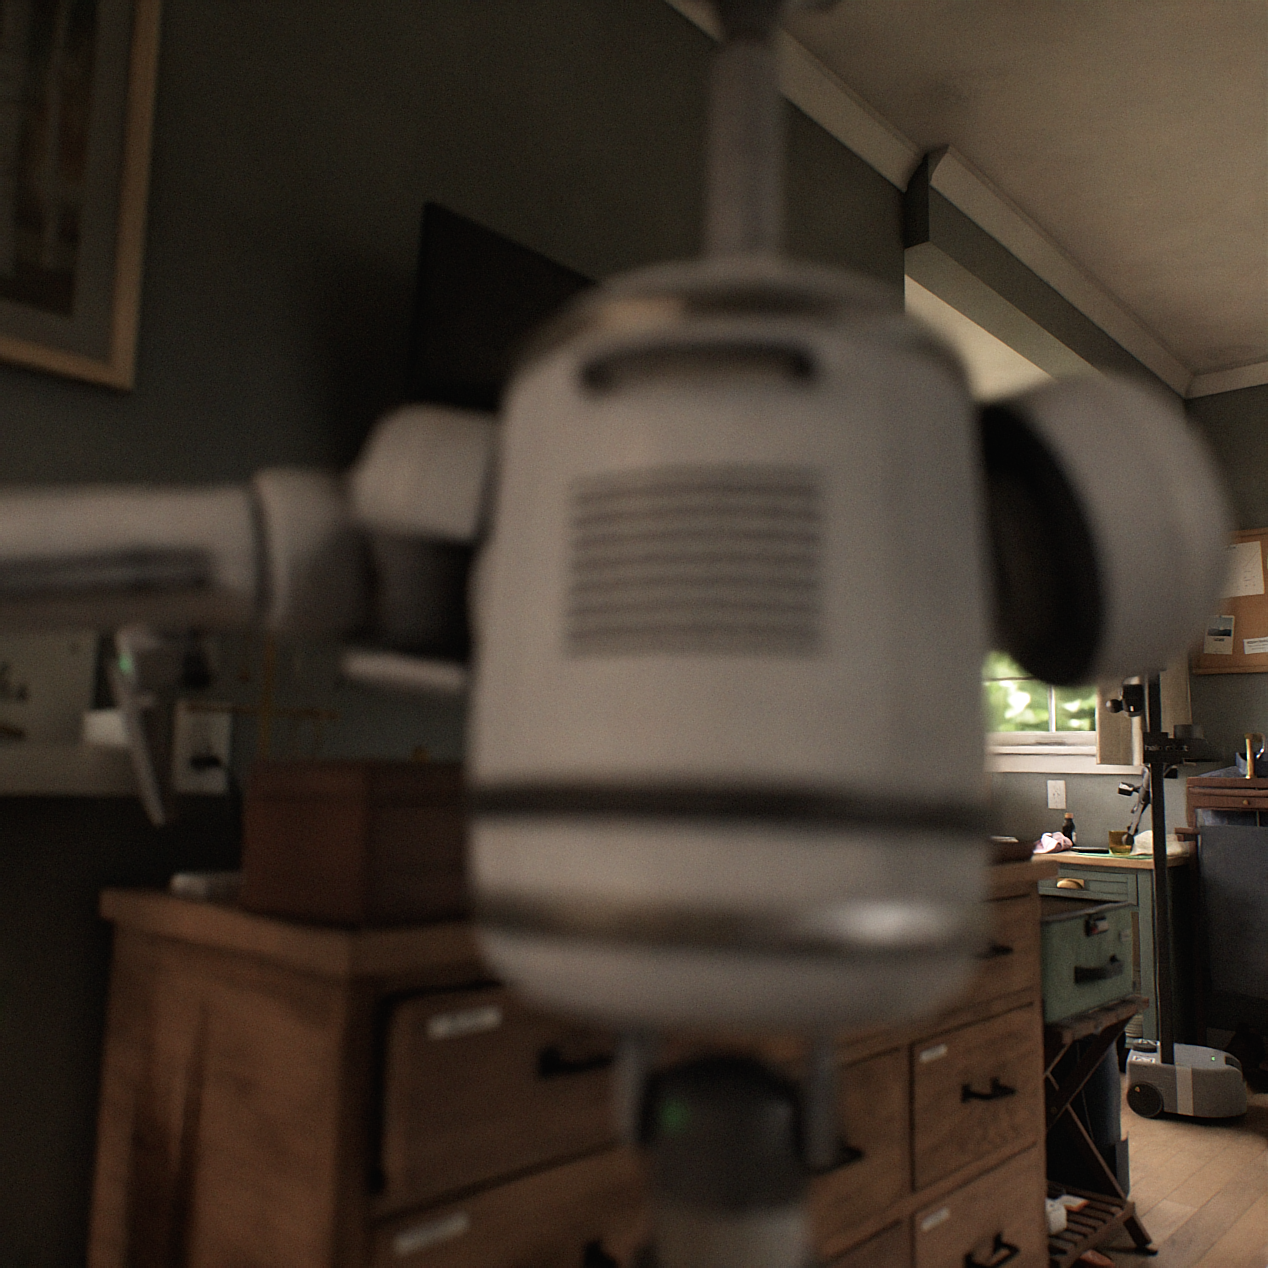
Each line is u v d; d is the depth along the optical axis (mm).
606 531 589
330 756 1518
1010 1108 1882
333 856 983
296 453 1512
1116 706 3656
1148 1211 2617
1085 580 682
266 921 1016
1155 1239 2456
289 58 1547
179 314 1402
